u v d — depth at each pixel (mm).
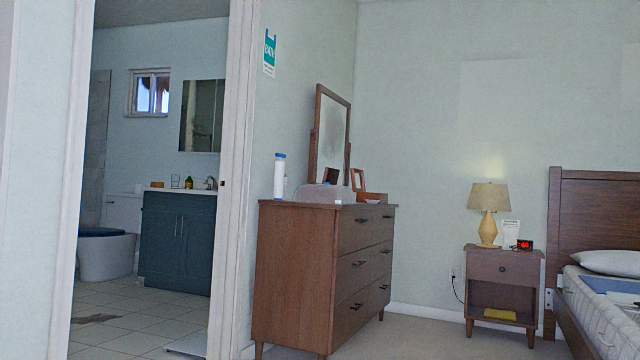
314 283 2246
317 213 2259
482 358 2686
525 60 3353
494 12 3450
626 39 3131
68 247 1364
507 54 3400
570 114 3228
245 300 2355
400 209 3632
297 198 2348
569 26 3261
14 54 1211
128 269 4404
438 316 3475
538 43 3328
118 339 2637
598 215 3073
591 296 2112
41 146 1288
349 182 3801
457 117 3508
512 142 3355
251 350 2418
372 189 3725
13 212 1225
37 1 1263
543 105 3294
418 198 3584
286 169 2730
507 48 3403
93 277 4041
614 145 3123
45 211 1308
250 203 2357
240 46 2298
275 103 2563
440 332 3146
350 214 2386
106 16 4553
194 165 4387
